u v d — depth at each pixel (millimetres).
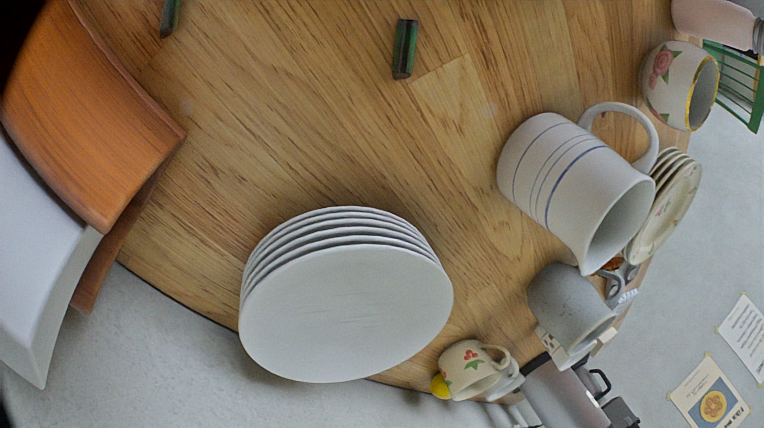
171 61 60
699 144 1553
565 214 157
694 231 1278
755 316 877
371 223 141
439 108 153
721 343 923
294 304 143
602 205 136
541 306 322
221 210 124
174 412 87
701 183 1400
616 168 140
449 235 229
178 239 115
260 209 138
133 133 50
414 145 163
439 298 184
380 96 133
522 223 263
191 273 132
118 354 67
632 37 165
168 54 57
